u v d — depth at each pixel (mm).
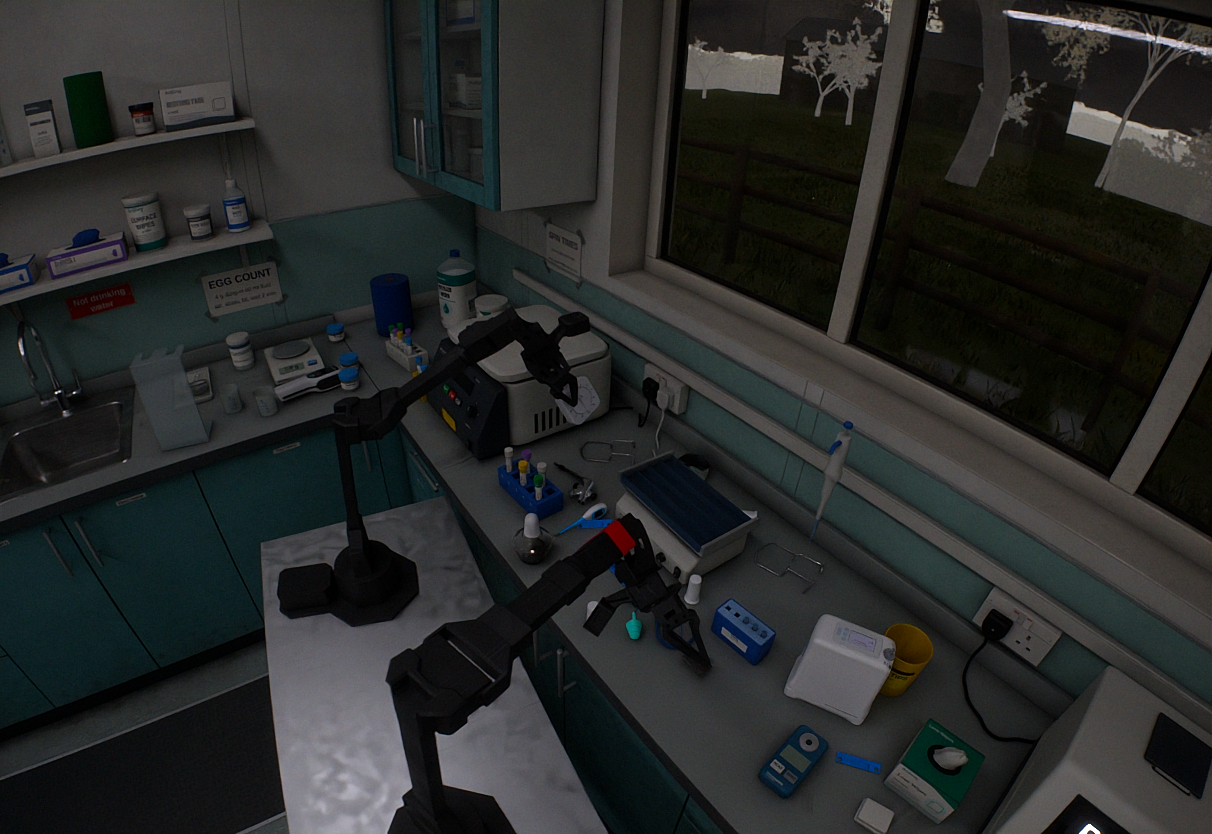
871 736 888
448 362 977
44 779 1307
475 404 1450
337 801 804
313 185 1824
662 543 1194
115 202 1447
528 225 1945
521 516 1319
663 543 1193
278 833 1371
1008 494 906
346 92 1740
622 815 1269
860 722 900
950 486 994
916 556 1096
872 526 1168
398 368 1867
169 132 1325
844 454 1022
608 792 1292
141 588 1484
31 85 1143
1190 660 684
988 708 921
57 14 1100
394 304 1994
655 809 1084
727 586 1173
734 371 1372
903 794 788
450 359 981
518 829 803
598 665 1002
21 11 1031
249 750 1567
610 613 761
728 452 1475
